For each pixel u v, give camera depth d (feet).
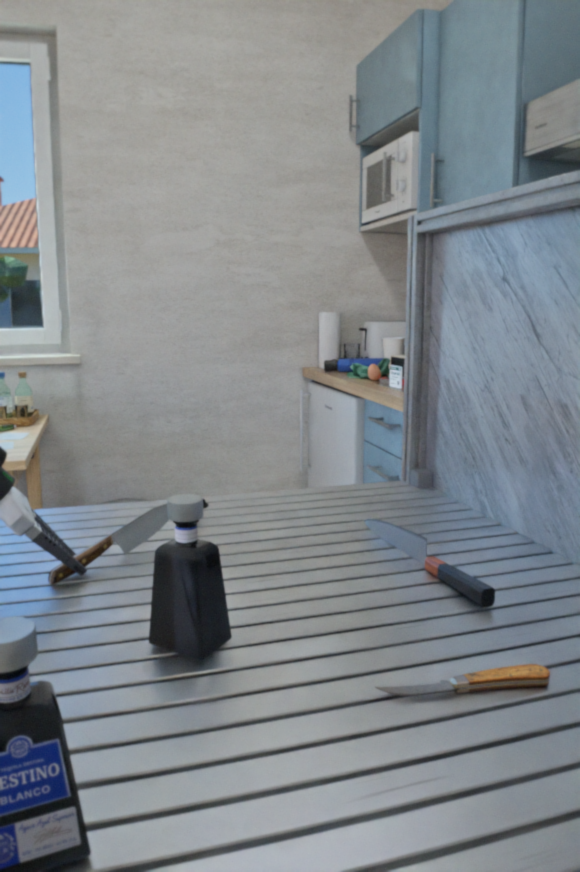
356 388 7.191
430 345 4.738
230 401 8.954
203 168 8.296
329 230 8.876
